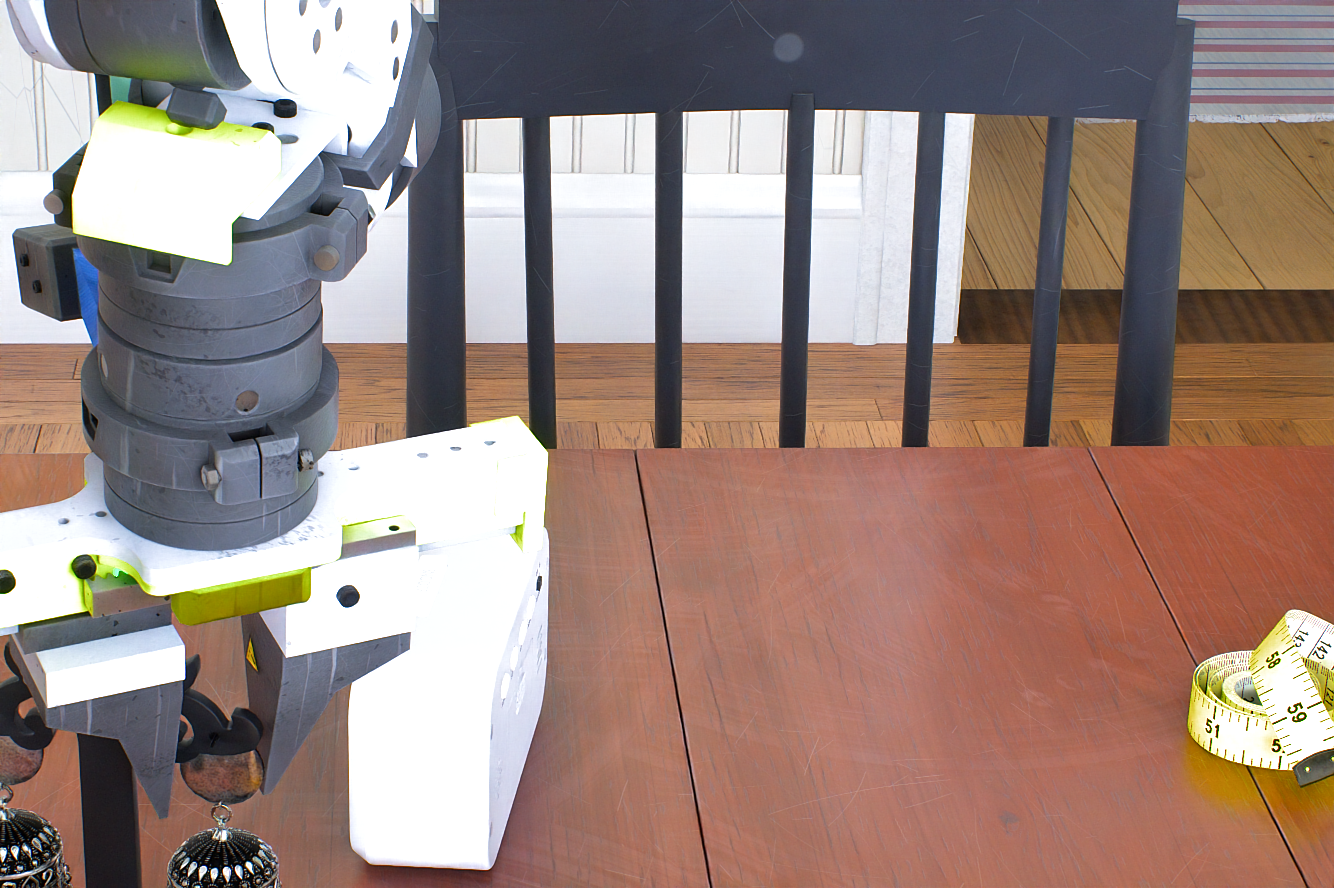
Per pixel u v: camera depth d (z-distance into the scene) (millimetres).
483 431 823
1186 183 3838
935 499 1227
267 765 834
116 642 781
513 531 833
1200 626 1133
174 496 754
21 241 843
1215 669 1070
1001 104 1501
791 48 1486
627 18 1464
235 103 757
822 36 1485
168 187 704
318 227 722
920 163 1512
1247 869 979
